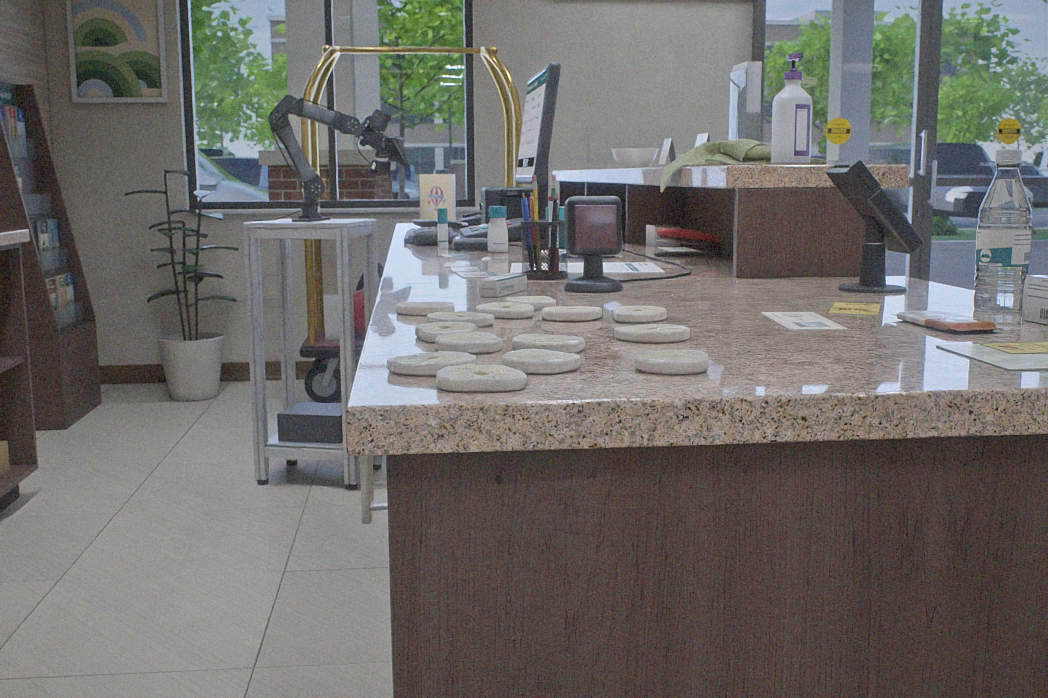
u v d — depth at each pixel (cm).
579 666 92.0
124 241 565.7
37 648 252.6
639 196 277.4
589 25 572.4
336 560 310.1
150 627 264.3
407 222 579.0
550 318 132.9
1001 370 98.3
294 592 286.6
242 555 314.7
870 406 88.8
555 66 277.0
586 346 113.4
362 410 84.6
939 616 94.7
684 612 92.2
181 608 276.0
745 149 214.1
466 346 108.6
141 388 563.7
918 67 587.5
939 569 93.9
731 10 578.6
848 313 137.8
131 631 262.0
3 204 454.0
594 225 164.4
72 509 358.9
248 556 313.8
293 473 401.1
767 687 94.1
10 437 367.4
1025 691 96.7
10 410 366.0
